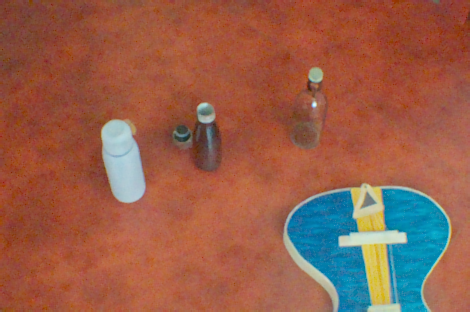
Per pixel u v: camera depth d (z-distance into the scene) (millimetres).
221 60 1707
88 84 1666
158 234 1452
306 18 1787
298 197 1502
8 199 1493
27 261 1413
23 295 1371
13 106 1631
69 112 1621
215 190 1510
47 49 1729
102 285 1388
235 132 1592
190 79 1674
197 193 1506
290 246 1406
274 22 1777
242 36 1750
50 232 1451
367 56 1719
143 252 1430
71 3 1818
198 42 1738
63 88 1660
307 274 1405
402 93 1658
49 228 1456
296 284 1394
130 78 1676
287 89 1659
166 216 1475
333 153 1563
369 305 1324
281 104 1635
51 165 1541
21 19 1789
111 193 1504
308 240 1401
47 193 1502
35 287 1382
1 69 1695
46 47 1732
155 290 1384
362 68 1698
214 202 1494
